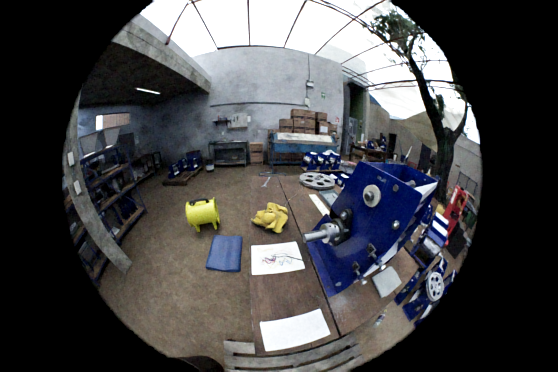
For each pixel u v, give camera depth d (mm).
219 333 280
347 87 4941
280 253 385
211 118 3760
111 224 718
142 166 2904
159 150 3781
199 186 2609
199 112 3586
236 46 2705
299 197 754
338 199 290
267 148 4428
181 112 3426
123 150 1823
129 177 2196
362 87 4555
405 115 3945
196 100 3376
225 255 1080
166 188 2382
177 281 636
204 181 2879
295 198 743
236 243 1249
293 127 3854
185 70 1593
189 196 2168
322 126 3922
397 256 243
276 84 3576
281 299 221
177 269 766
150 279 481
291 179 1016
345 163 3808
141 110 2318
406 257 211
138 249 724
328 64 3285
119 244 558
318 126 3997
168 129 3555
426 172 2923
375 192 163
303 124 3827
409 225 193
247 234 1438
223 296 649
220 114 3760
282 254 381
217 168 3851
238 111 3818
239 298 660
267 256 372
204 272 846
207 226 1489
